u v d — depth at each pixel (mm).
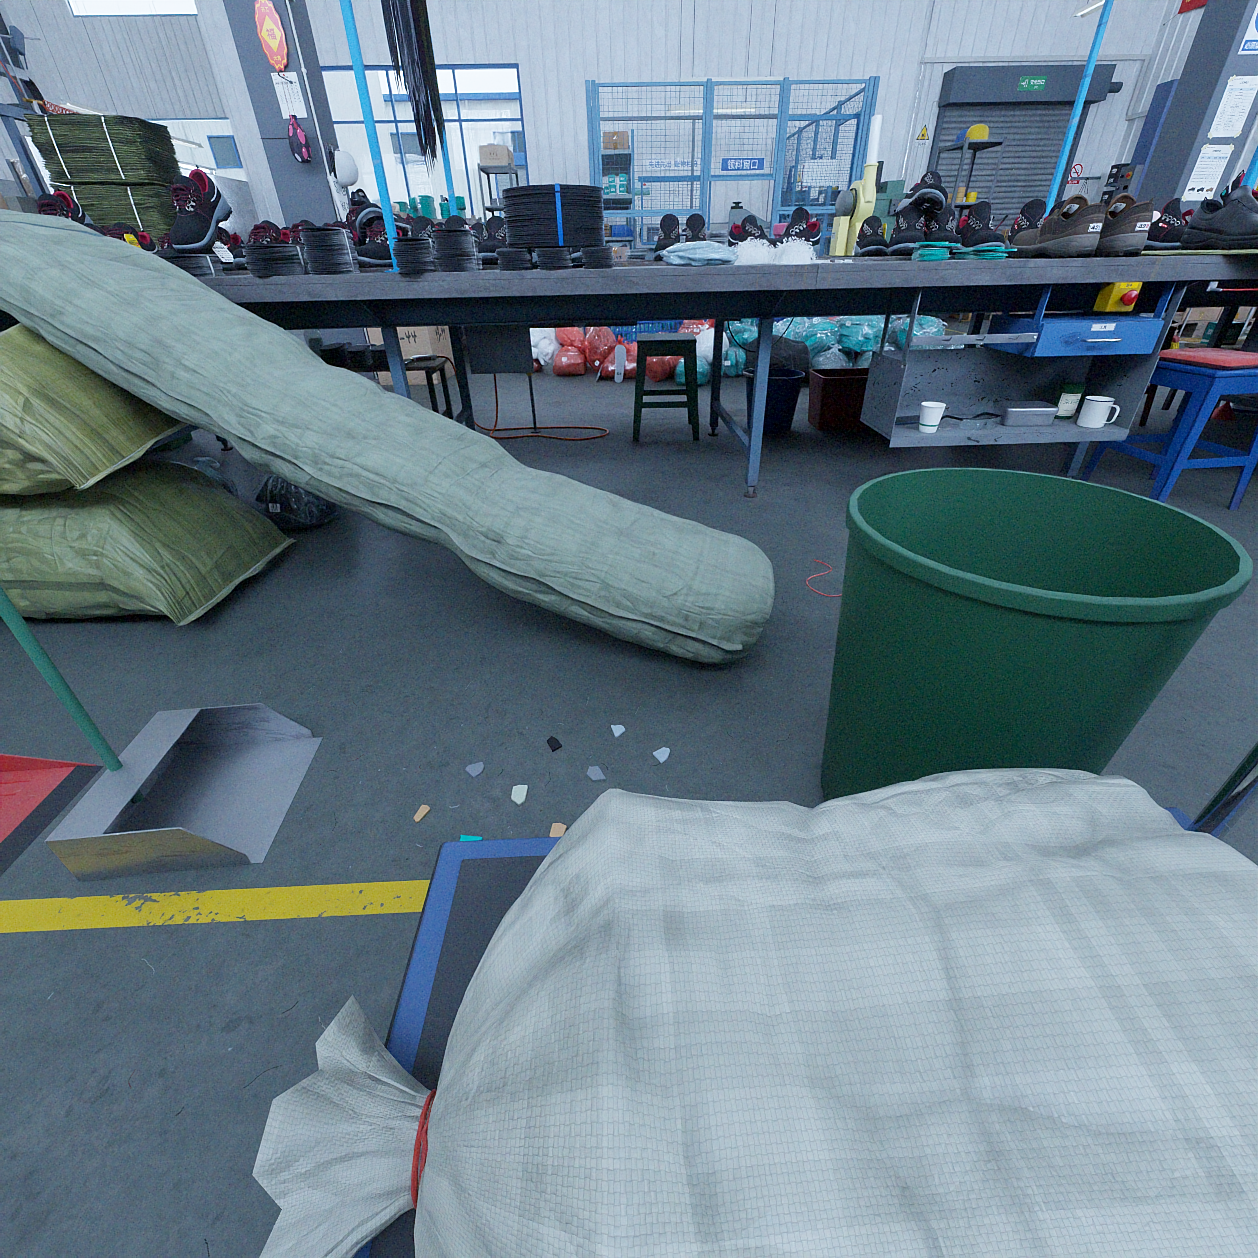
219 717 1083
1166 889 368
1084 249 1623
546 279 1608
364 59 8500
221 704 1228
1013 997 322
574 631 1443
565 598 1190
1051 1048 303
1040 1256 247
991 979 329
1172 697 1192
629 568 1168
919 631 661
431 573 1724
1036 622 578
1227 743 1079
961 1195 262
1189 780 1006
